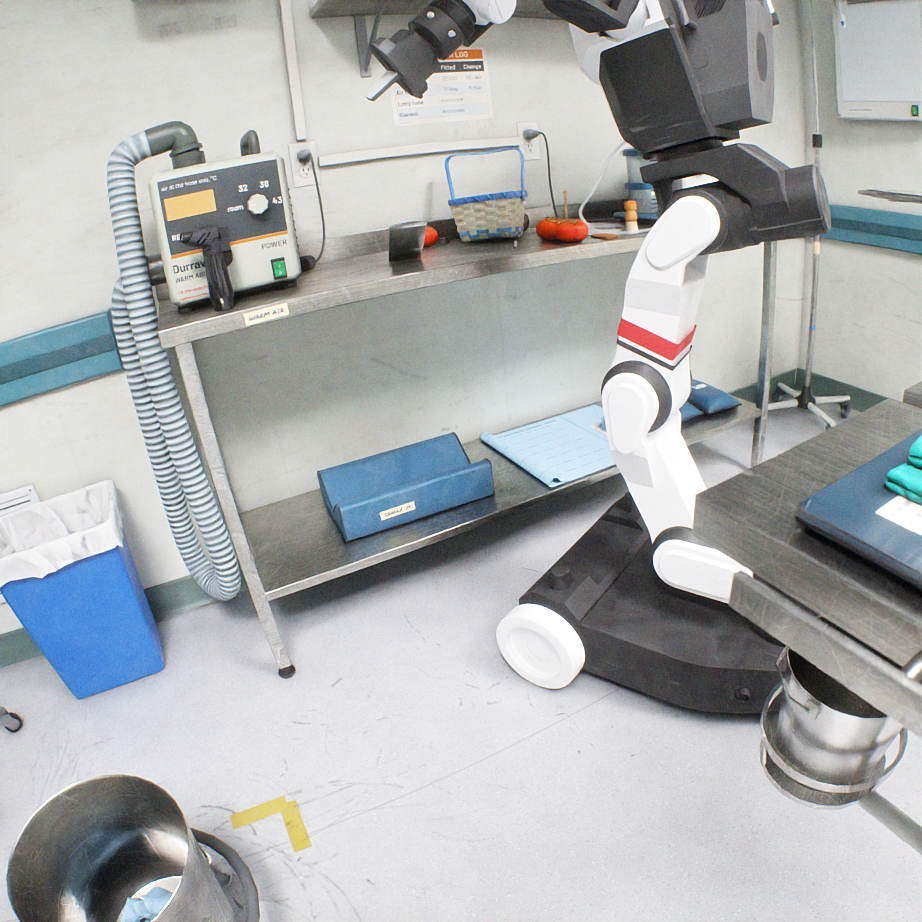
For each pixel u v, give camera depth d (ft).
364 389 5.595
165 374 3.801
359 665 4.617
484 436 6.159
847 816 2.849
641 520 4.864
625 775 3.462
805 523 1.055
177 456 3.984
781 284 7.892
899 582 0.898
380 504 4.758
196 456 4.081
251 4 3.941
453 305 5.725
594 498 6.564
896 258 6.644
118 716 4.135
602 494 6.621
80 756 3.737
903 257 6.547
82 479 4.605
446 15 2.723
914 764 3.024
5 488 4.281
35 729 3.946
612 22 2.346
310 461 5.578
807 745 1.952
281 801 3.467
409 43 2.756
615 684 4.181
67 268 4.031
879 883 2.402
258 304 3.518
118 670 4.385
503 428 6.469
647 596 4.199
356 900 2.827
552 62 5.284
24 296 3.926
